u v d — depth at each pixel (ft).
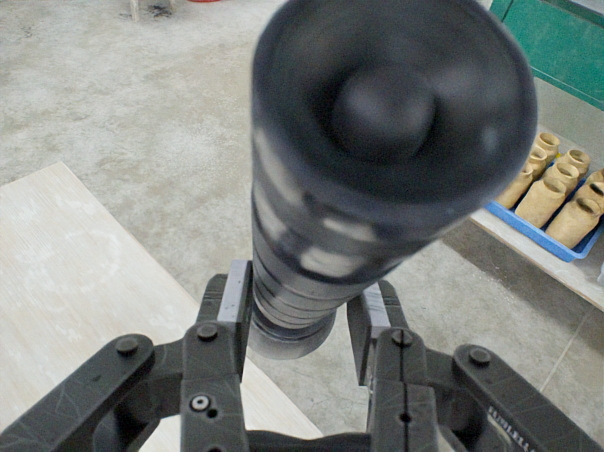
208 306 0.446
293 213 0.183
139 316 1.222
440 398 0.374
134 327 1.200
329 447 0.294
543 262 4.171
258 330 0.696
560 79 3.267
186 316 1.239
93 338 1.168
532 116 0.167
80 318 1.198
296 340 0.646
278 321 0.548
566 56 3.167
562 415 0.323
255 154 0.188
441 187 0.167
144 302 1.250
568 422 0.317
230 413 0.289
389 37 0.191
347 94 0.173
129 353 0.354
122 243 1.365
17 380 1.079
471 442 0.375
